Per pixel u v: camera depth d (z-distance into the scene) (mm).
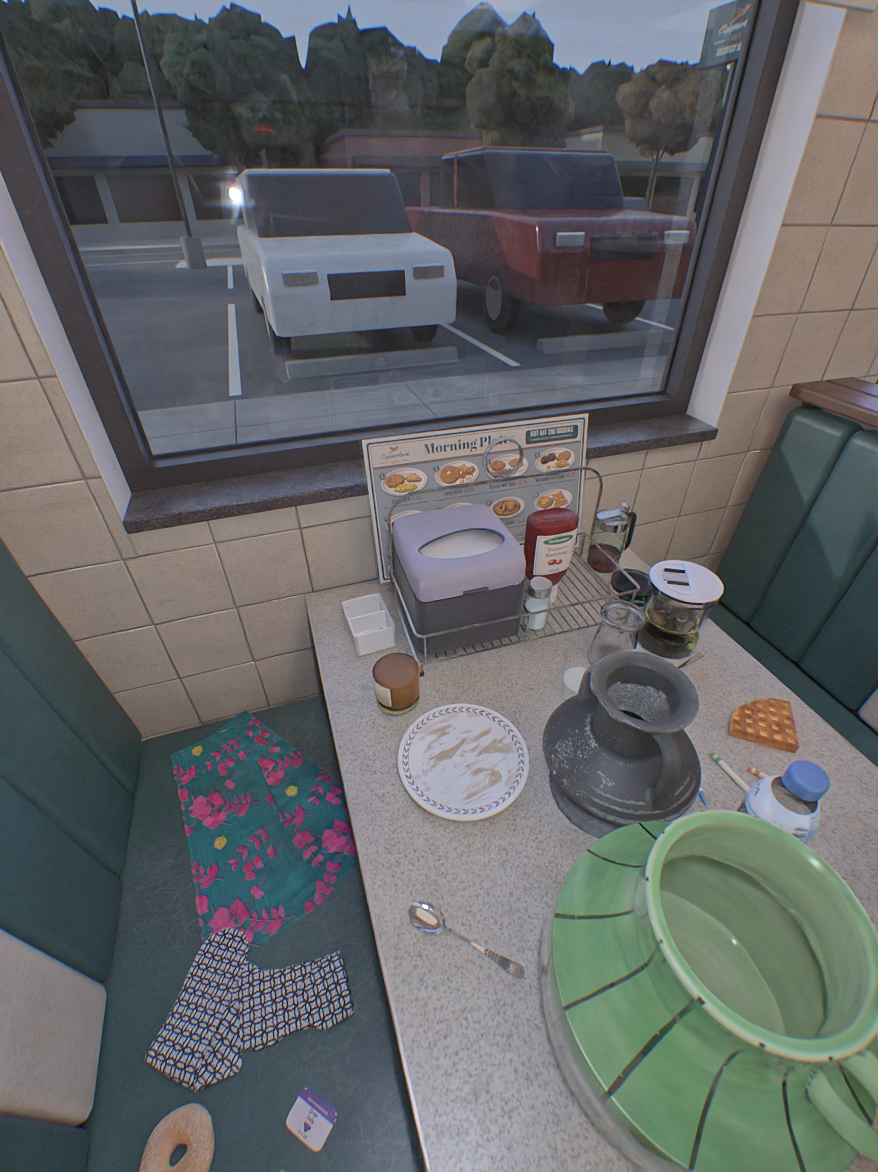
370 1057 666
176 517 849
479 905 557
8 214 624
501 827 626
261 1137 605
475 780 667
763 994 477
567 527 811
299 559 994
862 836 610
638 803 538
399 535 796
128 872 855
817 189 894
